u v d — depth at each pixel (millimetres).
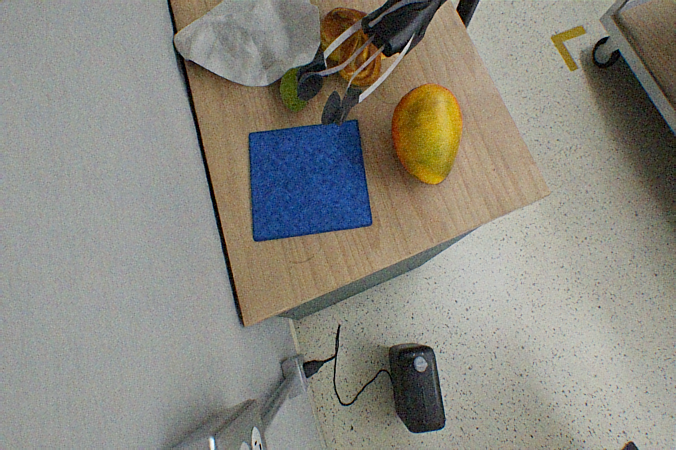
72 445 158
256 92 605
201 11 655
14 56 195
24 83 197
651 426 1121
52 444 148
